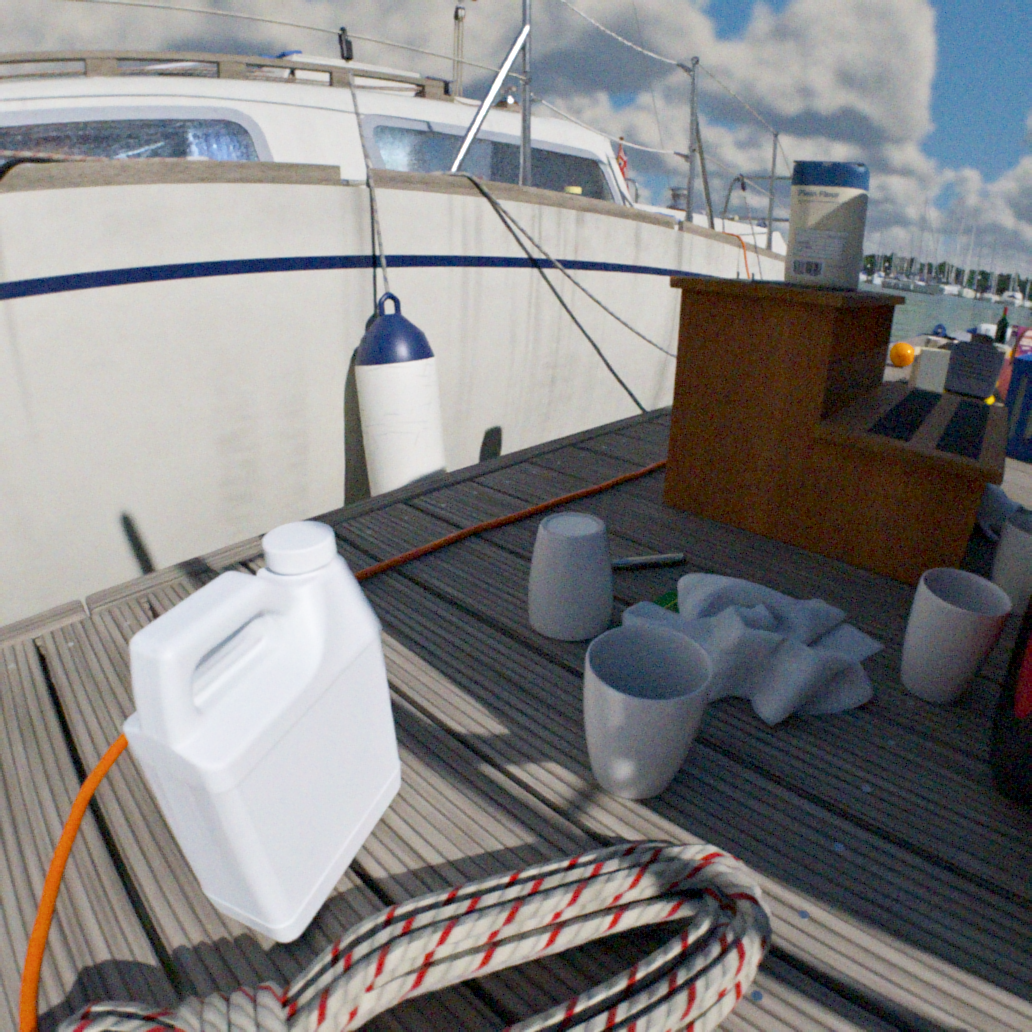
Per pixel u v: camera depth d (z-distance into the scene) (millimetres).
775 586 654
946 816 358
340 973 241
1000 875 308
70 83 975
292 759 272
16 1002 232
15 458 762
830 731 446
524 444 1591
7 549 813
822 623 552
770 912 288
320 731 293
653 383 1952
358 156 1347
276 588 276
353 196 967
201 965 275
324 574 306
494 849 360
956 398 864
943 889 307
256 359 967
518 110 2053
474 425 1406
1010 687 405
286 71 1628
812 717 462
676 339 1937
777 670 467
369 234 1015
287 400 1040
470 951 264
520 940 269
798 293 616
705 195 1953
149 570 1023
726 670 477
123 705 464
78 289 731
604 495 892
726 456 770
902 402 798
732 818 377
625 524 801
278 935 281
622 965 287
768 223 2584
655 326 1802
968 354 1625
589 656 383
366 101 1401
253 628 294
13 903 285
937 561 620
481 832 372
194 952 281
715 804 389
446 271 1161
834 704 470
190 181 781
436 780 412
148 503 949
